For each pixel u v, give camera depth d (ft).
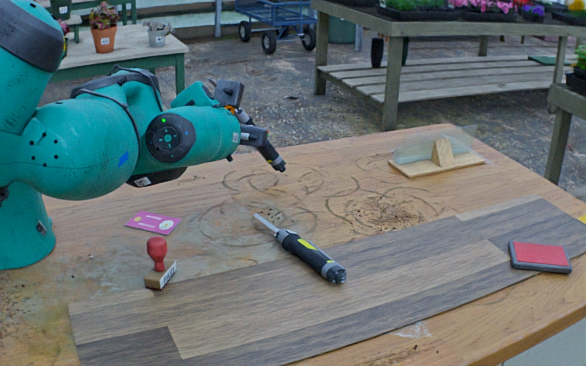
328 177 3.812
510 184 3.796
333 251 2.988
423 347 2.333
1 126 1.485
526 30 12.894
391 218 3.340
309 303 2.589
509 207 3.463
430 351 2.308
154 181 2.732
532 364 2.827
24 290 2.558
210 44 20.398
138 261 2.859
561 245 3.048
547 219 3.326
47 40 1.493
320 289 2.688
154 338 2.321
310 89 15.559
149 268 2.809
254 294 2.638
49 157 1.619
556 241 3.089
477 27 12.177
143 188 3.593
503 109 14.828
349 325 2.451
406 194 3.621
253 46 20.155
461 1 12.434
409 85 13.479
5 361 2.097
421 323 2.480
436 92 13.080
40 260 2.803
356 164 4.012
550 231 3.193
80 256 2.866
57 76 9.207
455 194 3.638
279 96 14.919
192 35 21.273
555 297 2.623
